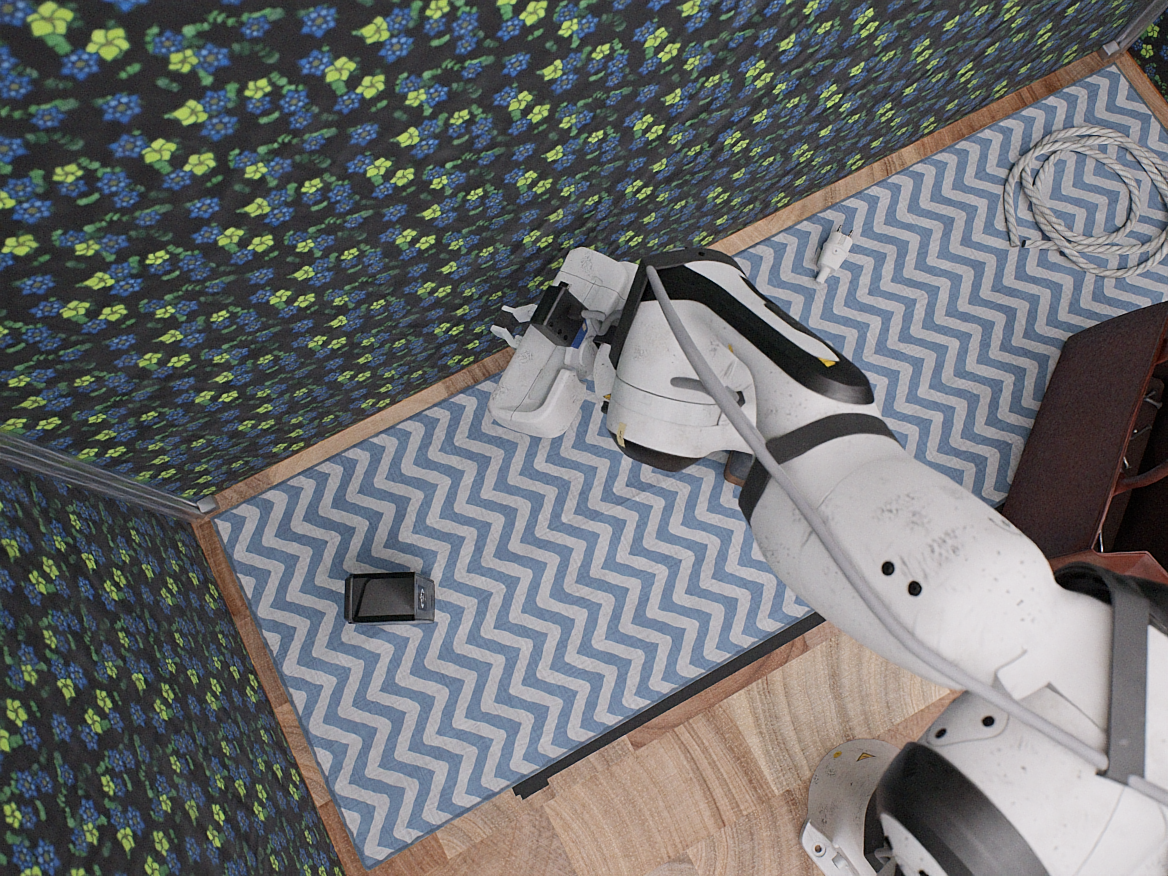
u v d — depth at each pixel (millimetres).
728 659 1100
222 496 1138
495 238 876
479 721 1078
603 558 1126
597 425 1166
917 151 1268
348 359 962
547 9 603
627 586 1119
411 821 1051
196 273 676
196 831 753
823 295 1213
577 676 1092
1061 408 1097
